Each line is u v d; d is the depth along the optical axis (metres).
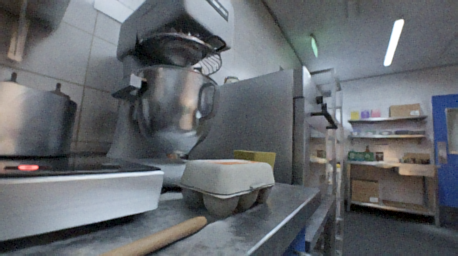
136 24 0.508
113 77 0.681
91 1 0.618
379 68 3.059
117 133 0.538
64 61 0.558
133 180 0.181
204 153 0.857
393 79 3.178
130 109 0.537
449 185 2.492
